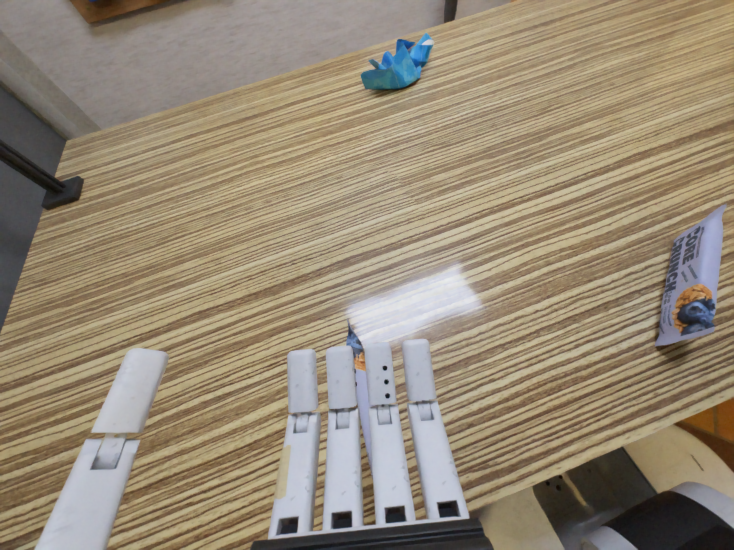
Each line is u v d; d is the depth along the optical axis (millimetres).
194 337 347
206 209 455
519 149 438
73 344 362
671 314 270
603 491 626
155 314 370
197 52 791
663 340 274
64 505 76
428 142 471
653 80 481
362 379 249
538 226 367
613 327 296
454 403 279
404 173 442
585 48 551
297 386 133
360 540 82
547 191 392
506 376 285
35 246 460
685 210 353
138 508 267
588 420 259
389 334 320
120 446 93
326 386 301
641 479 521
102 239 450
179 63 797
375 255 374
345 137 504
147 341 352
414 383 133
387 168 452
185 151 540
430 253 366
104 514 78
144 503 269
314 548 82
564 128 449
